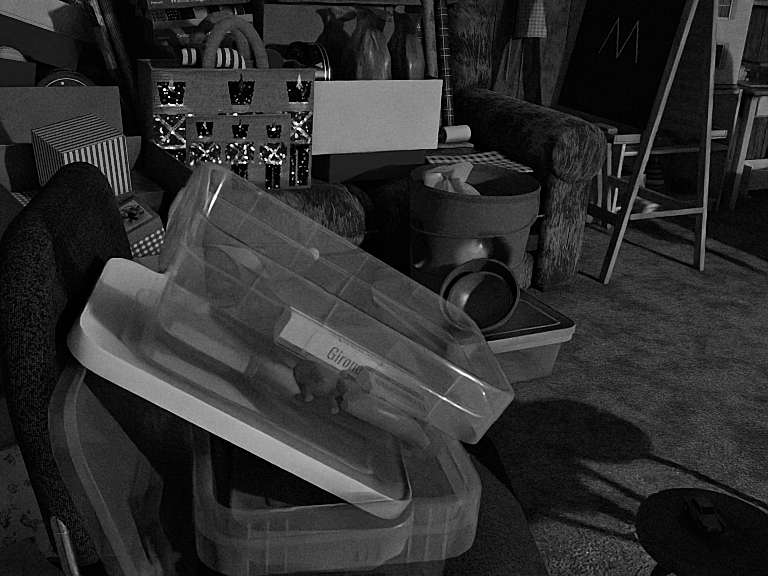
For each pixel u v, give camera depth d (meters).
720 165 4.133
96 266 0.960
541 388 2.412
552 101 3.486
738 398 2.431
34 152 1.936
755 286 3.275
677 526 1.324
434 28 3.170
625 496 1.961
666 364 2.602
